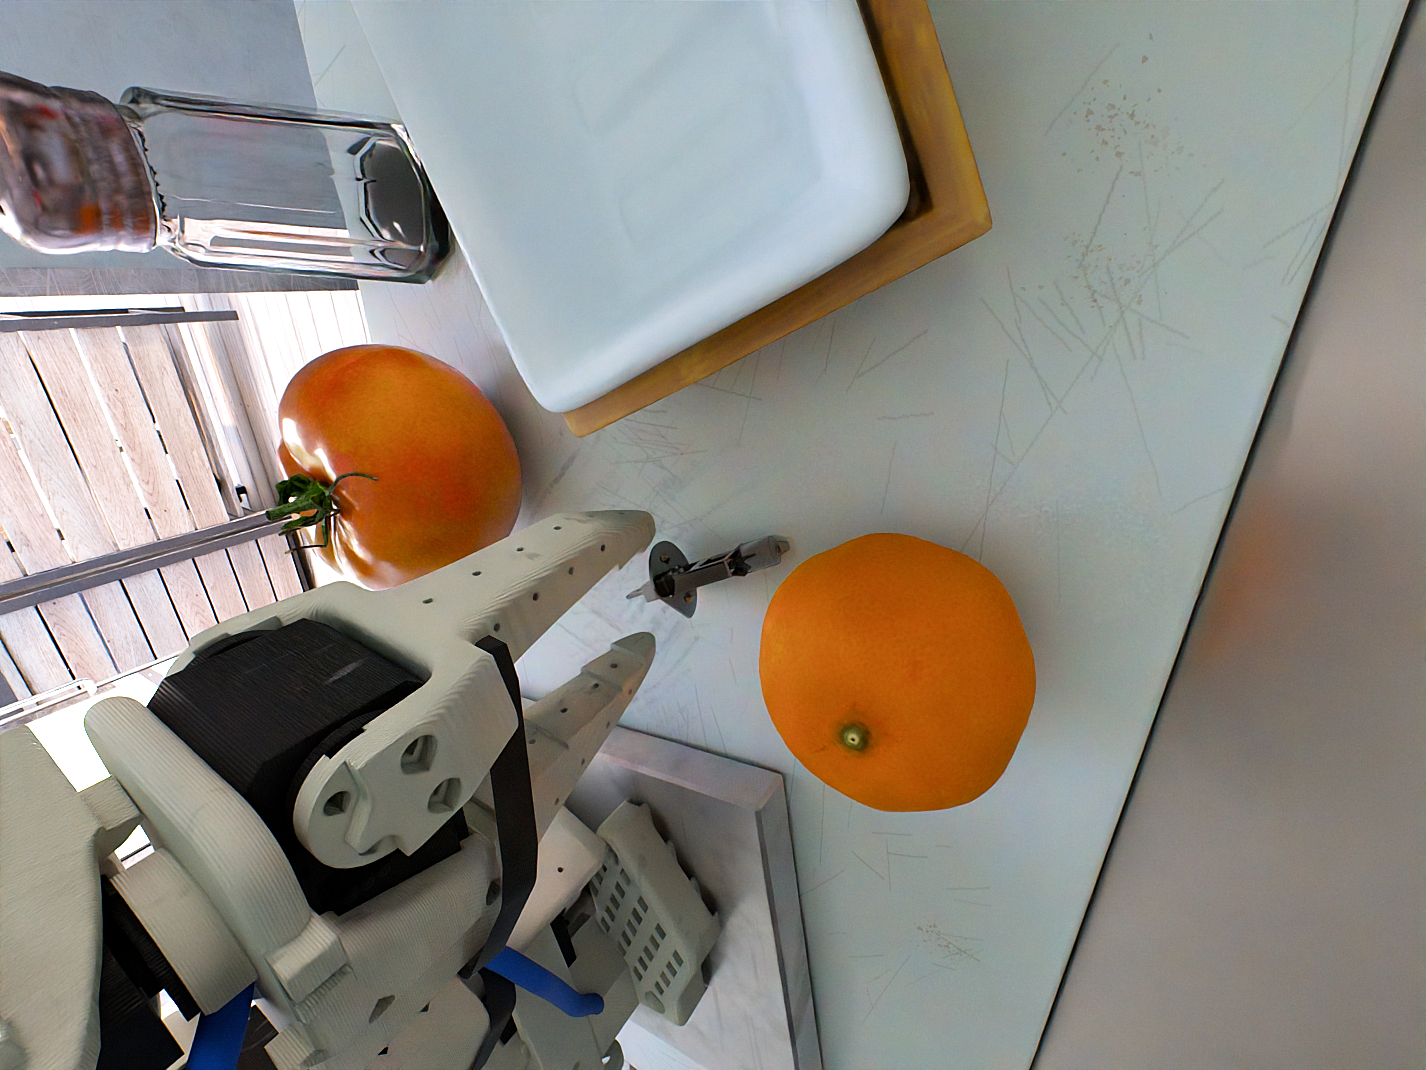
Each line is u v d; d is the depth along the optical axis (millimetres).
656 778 207
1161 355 112
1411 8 88
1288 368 107
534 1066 195
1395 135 91
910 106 87
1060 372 121
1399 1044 113
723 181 118
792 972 215
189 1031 136
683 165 120
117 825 82
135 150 134
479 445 178
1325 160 94
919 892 189
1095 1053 173
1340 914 116
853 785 120
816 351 146
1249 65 94
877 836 190
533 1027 194
